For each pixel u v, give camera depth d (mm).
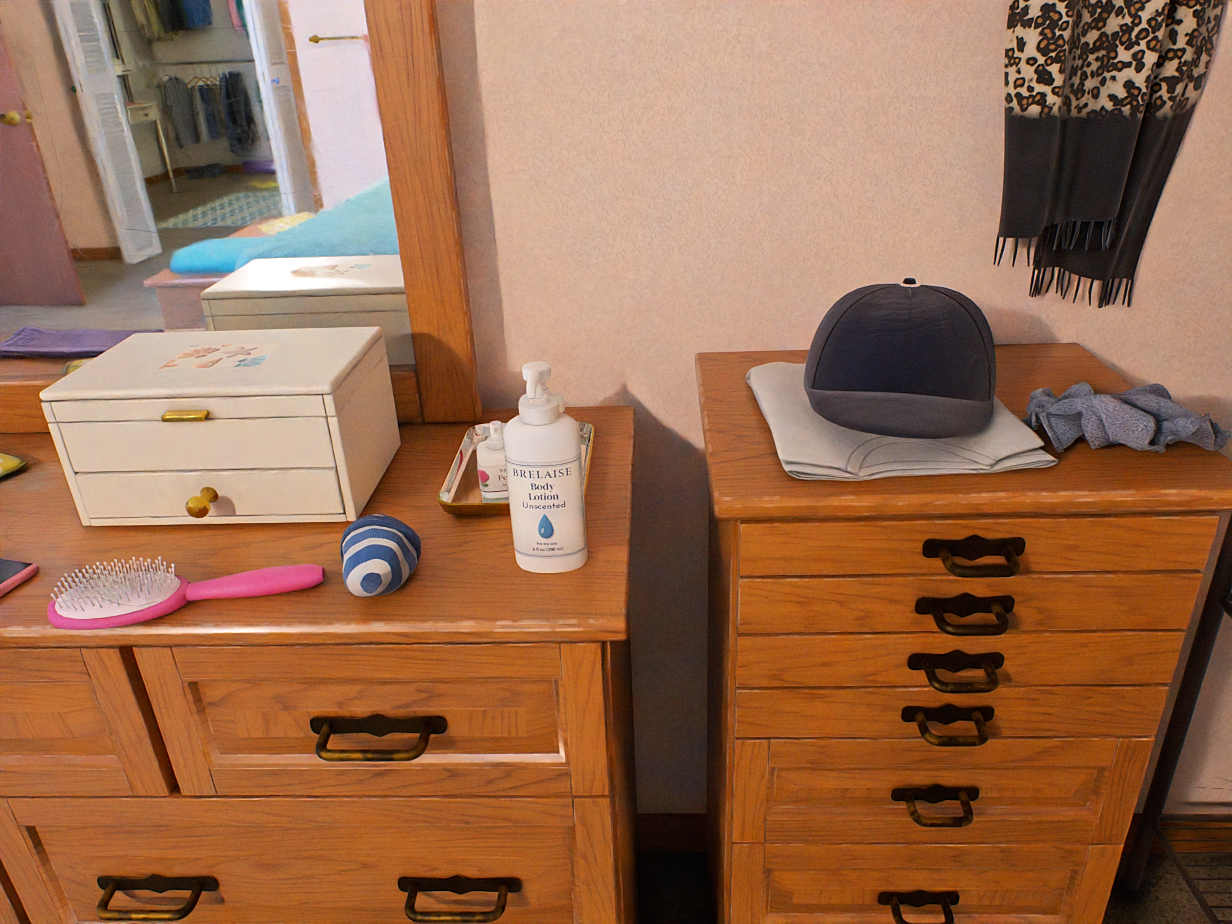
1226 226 1038
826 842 979
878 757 919
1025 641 849
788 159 1025
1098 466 802
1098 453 825
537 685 802
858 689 882
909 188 1033
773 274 1083
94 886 932
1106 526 792
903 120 1002
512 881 901
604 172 1038
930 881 1000
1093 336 1101
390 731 820
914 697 883
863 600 835
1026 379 992
